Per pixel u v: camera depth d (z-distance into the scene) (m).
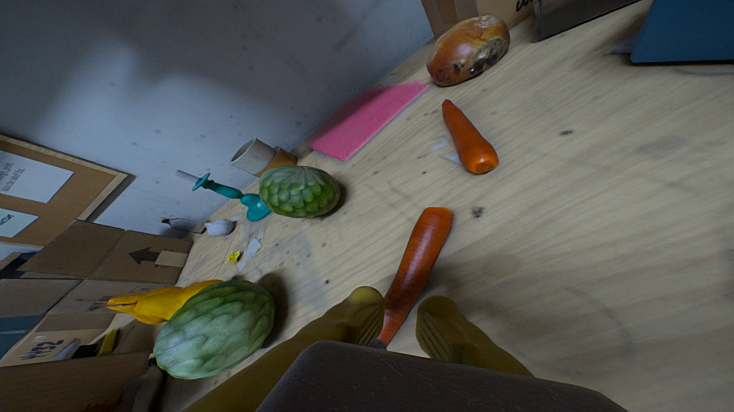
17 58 0.308
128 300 0.309
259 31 0.362
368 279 0.190
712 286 0.090
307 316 0.205
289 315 0.218
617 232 0.116
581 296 0.110
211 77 0.390
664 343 0.089
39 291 0.353
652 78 0.151
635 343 0.093
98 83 0.352
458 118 0.210
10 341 0.824
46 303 0.388
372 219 0.230
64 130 0.386
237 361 0.170
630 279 0.104
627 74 0.163
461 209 0.177
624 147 0.137
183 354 0.150
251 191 0.530
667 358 0.087
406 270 0.150
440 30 0.358
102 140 0.414
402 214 0.210
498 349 0.074
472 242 0.157
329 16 0.374
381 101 0.368
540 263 0.128
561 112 0.176
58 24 0.296
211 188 0.353
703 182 0.109
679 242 0.102
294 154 0.506
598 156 0.143
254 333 0.177
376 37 0.418
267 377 0.052
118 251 0.427
